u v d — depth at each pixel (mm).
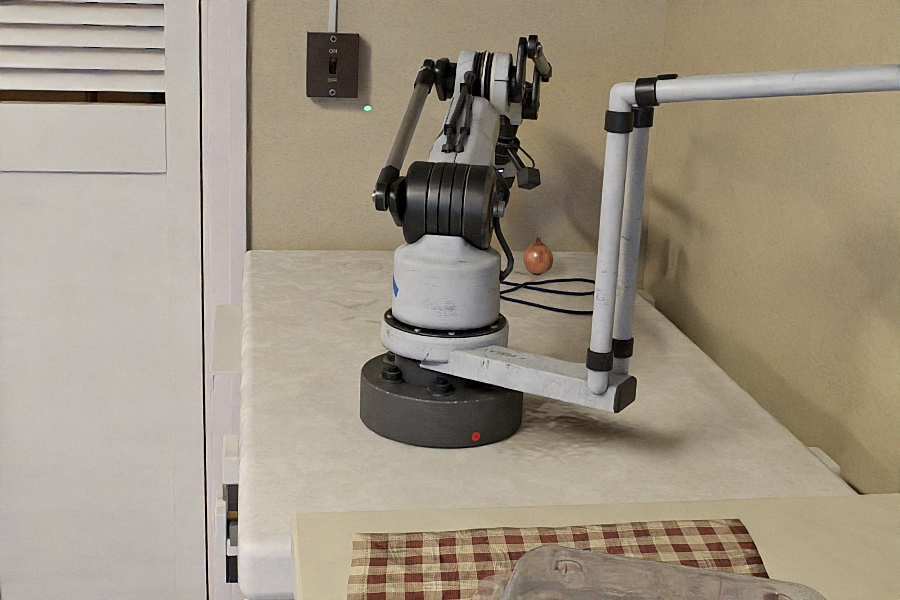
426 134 1859
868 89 891
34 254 1841
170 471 1973
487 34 1831
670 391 1298
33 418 1912
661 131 1893
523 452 1123
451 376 1136
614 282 1009
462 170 1112
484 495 1031
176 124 1812
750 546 849
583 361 1381
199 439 1956
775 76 916
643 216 1951
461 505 1010
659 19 1866
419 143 1861
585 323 1523
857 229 1278
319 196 1860
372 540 834
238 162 1809
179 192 1840
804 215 1402
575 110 1885
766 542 858
